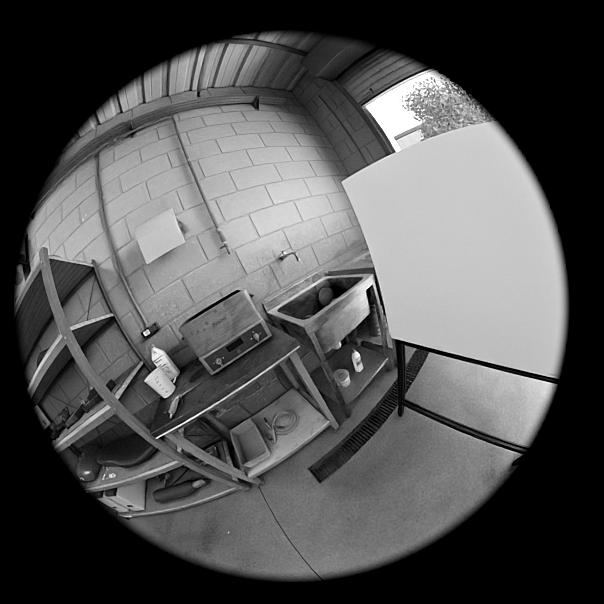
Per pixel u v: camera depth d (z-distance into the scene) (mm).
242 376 572
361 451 730
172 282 853
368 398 1082
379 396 1047
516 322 147
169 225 632
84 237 455
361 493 469
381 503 359
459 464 290
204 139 745
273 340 737
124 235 639
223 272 1001
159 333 831
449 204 210
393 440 690
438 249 293
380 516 286
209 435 1011
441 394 748
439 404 700
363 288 887
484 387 530
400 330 536
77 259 448
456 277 280
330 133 1187
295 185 1163
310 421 942
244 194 989
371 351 1302
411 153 203
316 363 1439
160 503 377
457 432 460
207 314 611
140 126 388
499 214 116
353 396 997
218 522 386
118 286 664
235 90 670
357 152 1165
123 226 622
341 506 433
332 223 1376
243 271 1066
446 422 464
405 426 728
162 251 636
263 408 1233
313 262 1316
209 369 628
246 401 1152
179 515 368
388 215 362
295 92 920
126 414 368
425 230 298
